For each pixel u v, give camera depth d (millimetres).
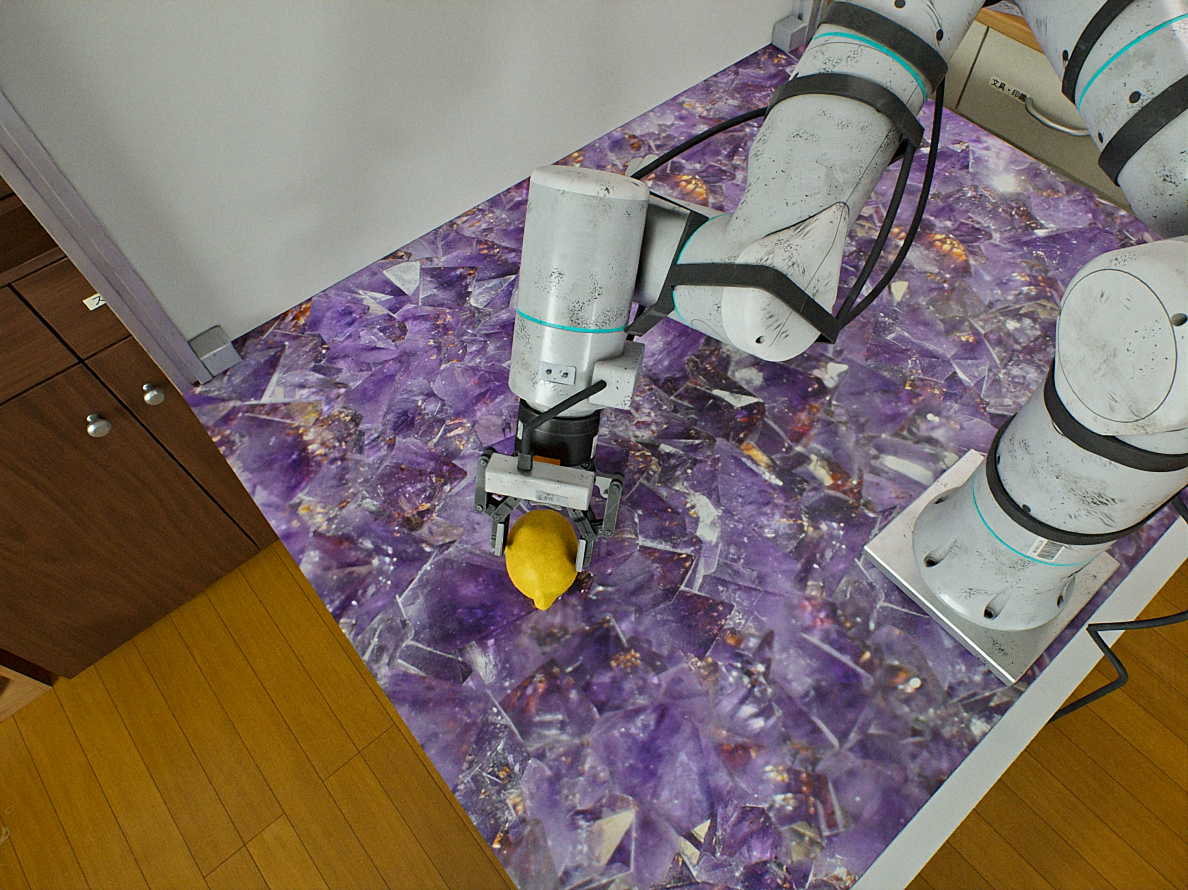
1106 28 567
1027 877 1326
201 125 802
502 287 1046
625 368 656
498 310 1025
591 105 1150
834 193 598
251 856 1354
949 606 786
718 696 761
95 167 762
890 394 948
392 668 779
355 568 835
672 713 753
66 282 981
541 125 1111
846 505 869
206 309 946
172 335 892
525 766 729
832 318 624
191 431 1267
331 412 942
